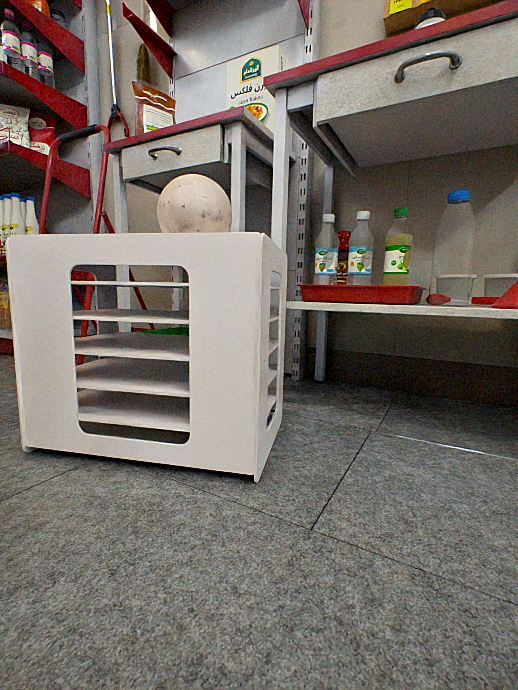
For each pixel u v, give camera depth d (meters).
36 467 0.623
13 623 0.332
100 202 1.302
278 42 1.199
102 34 1.658
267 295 0.584
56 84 1.770
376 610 0.355
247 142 0.974
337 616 0.348
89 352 0.617
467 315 0.689
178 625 0.334
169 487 0.570
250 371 0.557
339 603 0.362
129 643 0.316
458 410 1.001
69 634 0.323
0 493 0.542
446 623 0.343
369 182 1.163
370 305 0.777
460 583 0.392
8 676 0.287
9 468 0.618
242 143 0.944
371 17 1.103
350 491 0.571
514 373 1.032
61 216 1.876
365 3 1.107
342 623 0.340
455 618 0.349
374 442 0.766
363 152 0.970
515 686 0.288
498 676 0.296
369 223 1.179
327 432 0.816
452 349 1.103
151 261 0.564
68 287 0.601
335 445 0.746
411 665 0.303
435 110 0.744
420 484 0.598
